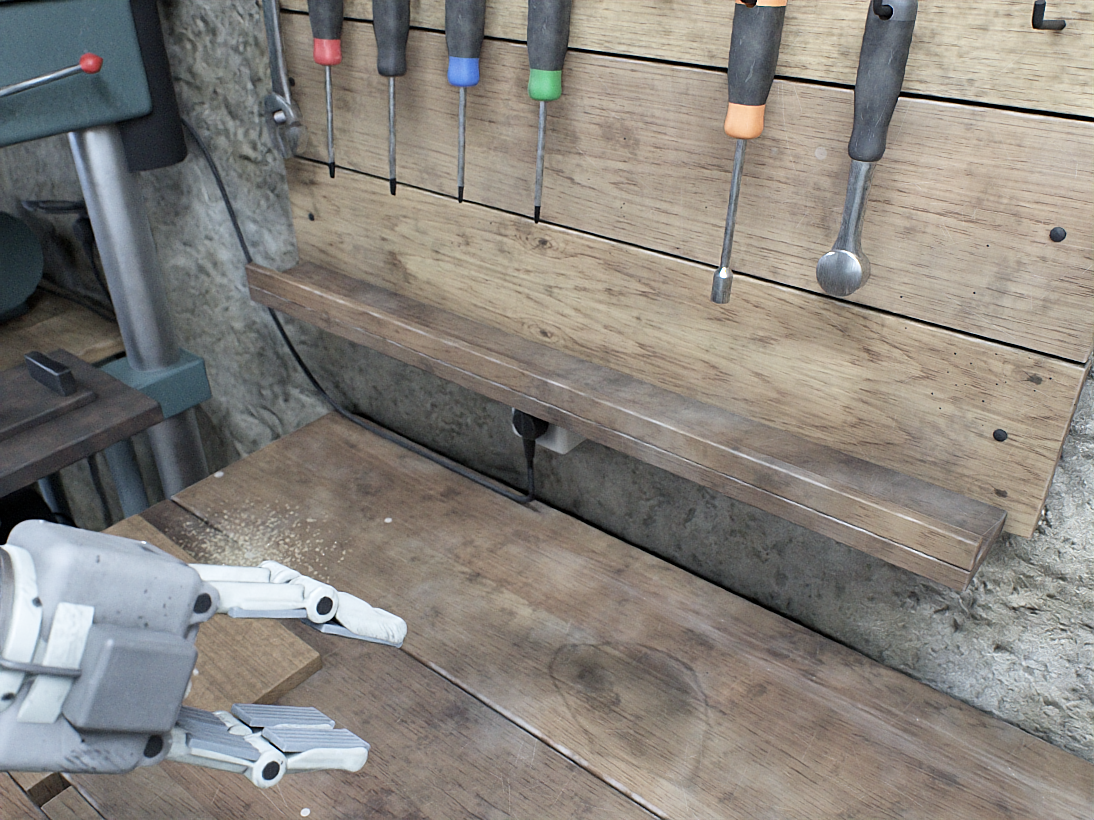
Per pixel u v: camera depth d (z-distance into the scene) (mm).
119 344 1593
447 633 941
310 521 1100
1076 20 556
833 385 762
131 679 326
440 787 788
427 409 1207
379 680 890
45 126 1076
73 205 1414
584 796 779
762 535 947
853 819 757
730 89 658
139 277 1267
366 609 426
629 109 776
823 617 936
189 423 1408
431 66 895
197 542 1070
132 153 1199
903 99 636
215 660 888
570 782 791
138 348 1317
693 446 764
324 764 416
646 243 821
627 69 761
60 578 327
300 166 1087
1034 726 829
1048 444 671
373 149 995
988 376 678
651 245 818
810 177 701
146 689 330
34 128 1068
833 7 640
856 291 715
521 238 913
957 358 687
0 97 1001
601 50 769
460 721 847
